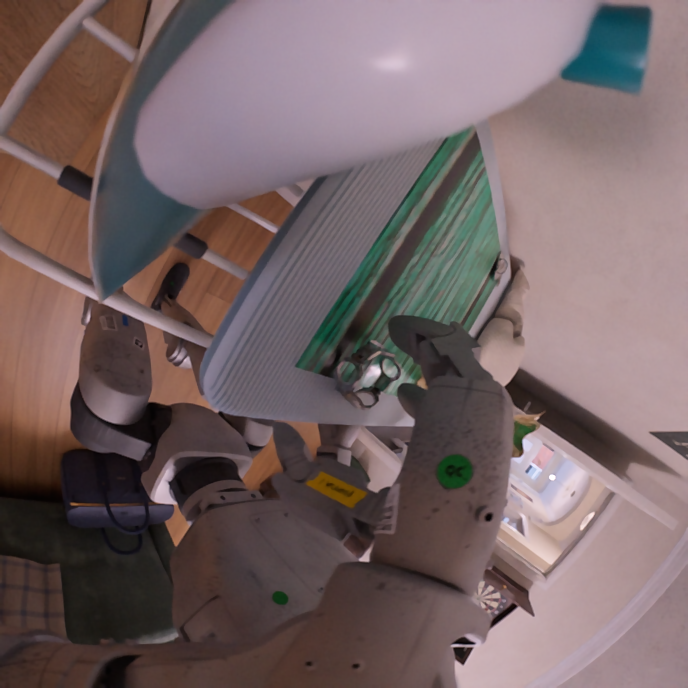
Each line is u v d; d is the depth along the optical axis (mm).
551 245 356
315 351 189
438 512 69
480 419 86
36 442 639
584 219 258
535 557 1932
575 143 179
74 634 316
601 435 1194
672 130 87
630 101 99
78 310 646
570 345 612
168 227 63
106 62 226
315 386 211
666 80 63
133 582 637
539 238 365
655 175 131
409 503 75
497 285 406
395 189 167
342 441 453
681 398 330
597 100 122
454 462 77
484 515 62
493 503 67
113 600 516
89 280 94
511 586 1252
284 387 188
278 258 145
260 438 425
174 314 675
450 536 64
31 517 523
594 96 121
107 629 406
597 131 148
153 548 848
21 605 259
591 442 1394
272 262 145
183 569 176
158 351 919
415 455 86
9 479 558
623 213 199
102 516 692
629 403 580
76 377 712
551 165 228
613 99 109
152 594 644
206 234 852
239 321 147
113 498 741
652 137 107
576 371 729
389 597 51
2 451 525
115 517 738
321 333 185
